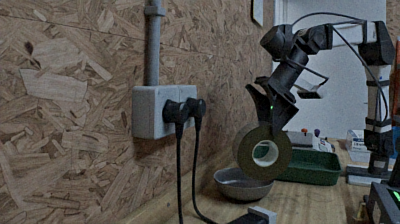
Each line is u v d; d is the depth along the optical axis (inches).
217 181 26.84
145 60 19.76
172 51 23.33
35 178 11.90
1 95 10.11
